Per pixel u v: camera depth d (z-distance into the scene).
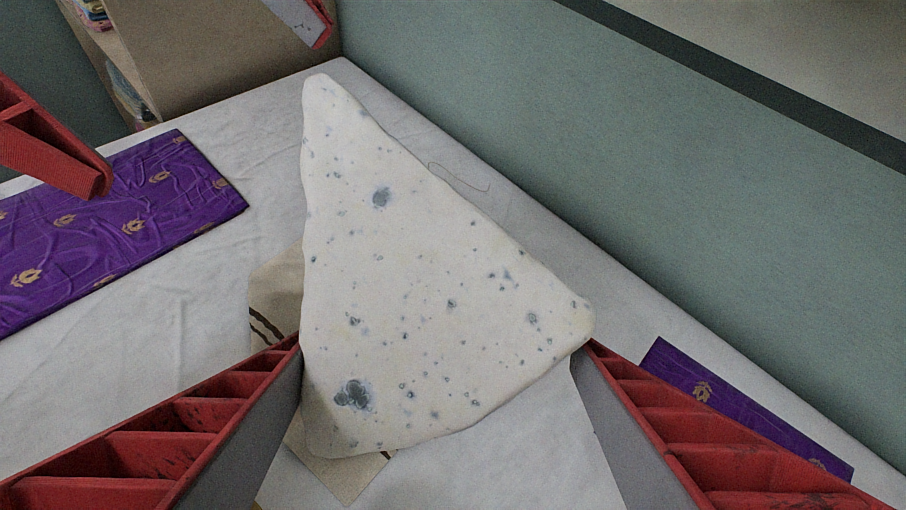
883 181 0.344
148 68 0.644
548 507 0.400
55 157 0.097
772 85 0.366
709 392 0.473
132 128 1.241
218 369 0.456
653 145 0.470
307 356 0.126
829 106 0.346
